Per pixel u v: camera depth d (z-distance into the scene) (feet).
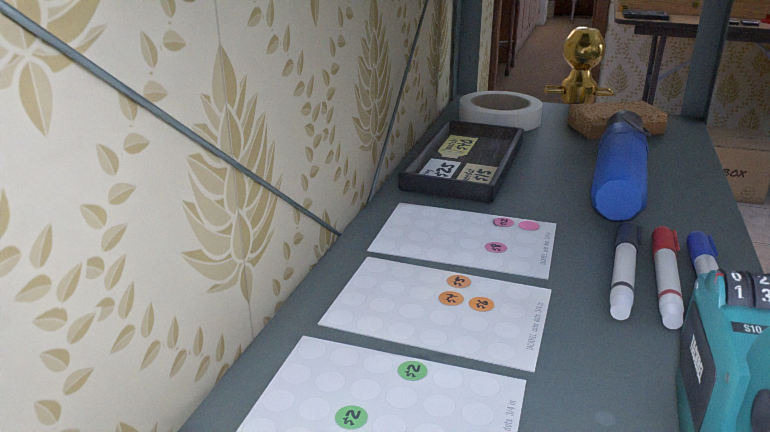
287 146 1.505
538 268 1.685
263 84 1.352
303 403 1.230
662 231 1.755
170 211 1.101
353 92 1.874
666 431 1.165
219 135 1.216
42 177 0.822
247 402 1.237
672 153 2.470
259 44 1.312
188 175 1.137
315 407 1.221
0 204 0.766
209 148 1.145
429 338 1.415
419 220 1.940
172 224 1.111
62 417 0.915
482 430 1.166
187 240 1.162
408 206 2.029
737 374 0.879
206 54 1.137
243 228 1.357
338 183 1.862
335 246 1.801
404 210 2.003
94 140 0.903
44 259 0.845
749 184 8.655
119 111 0.944
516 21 15.497
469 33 3.088
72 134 0.862
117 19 0.912
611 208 1.856
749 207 8.650
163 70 1.028
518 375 1.308
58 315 0.882
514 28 15.592
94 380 0.972
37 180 0.815
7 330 0.801
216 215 1.246
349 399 1.241
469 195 2.062
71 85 0.847
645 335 1.427
